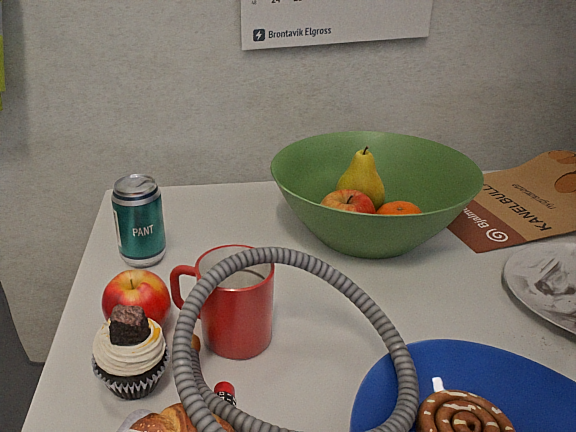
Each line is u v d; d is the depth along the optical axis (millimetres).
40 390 546
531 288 605
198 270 550
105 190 1045
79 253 1114
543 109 918
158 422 433
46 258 1125
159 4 886
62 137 1002
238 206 853
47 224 1088
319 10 860
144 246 700
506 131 939
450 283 639
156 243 707
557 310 573
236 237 771
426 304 610
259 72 924
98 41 919
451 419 438
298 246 737
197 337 566
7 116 991
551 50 875
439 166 745
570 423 445
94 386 545
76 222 1081
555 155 807
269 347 571
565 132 933
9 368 855
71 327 629
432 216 598
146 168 1018
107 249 774
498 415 437
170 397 523
